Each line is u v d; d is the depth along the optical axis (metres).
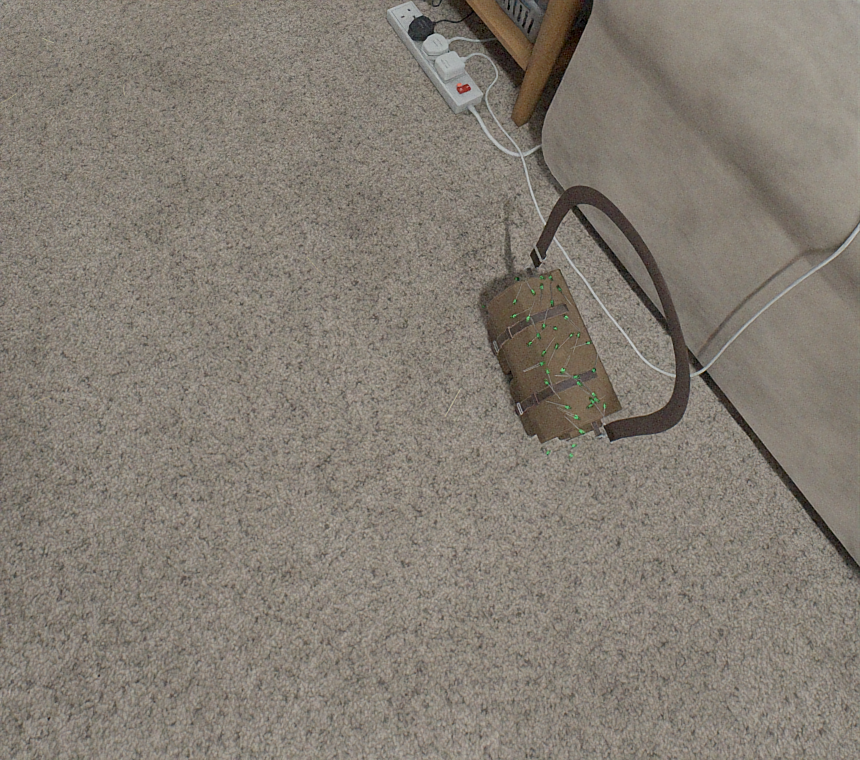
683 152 0.884
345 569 0.807
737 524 0.891
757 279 0.829
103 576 0.761
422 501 0.878
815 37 0.703
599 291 1.135
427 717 0.712
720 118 0.771
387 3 1.533
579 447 0.952
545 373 0.879
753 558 0.862
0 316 0.960
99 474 0.839
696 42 0.775
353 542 0.831
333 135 1.285
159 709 0.686
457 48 1.470
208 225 1.126
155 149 1.209
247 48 1.396
